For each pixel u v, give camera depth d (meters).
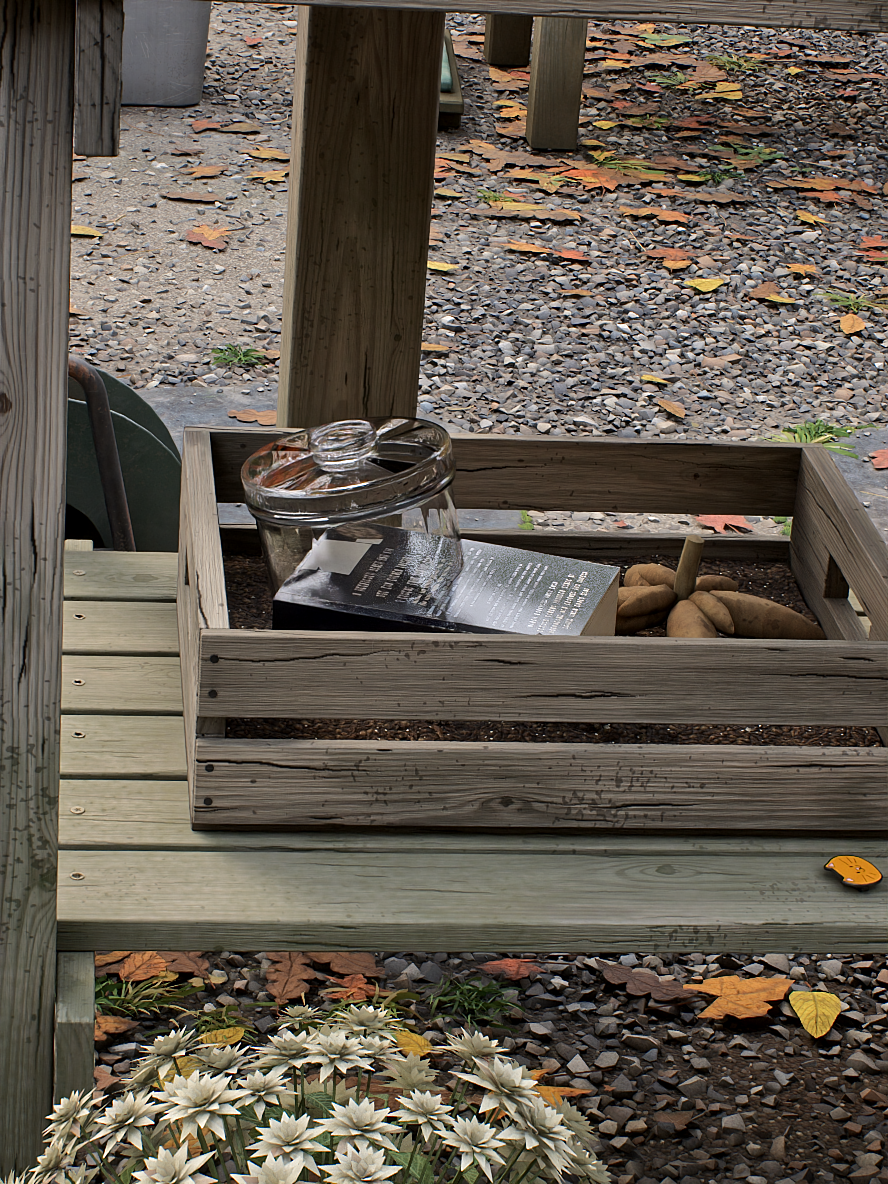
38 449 1.289
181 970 1.962
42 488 1.296
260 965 1.992
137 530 2.177
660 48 4.603
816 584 1.750
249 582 1.733
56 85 1.222
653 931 1.484
